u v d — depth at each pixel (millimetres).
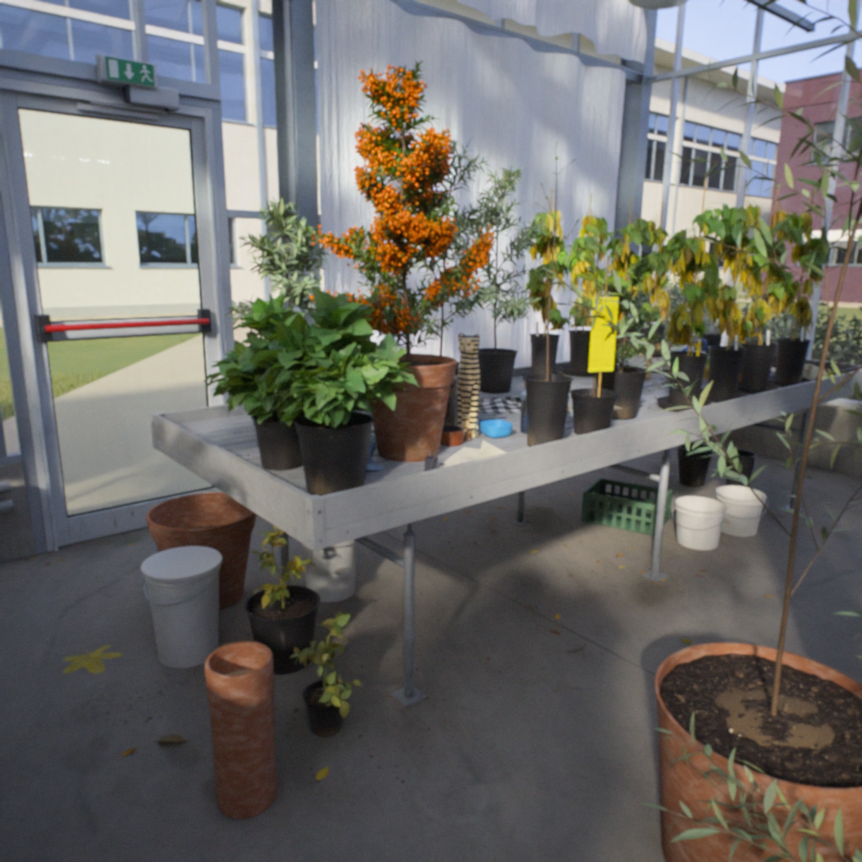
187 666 2316
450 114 3947
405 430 2036
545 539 3422
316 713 1964
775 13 3987
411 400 2000
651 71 5179
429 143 1853
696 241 2662
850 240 1191
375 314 1859
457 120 3974
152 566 2294
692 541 3324
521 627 2597
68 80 2907
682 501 3463
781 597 2856
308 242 2424
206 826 1671
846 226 1316
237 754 1647
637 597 2840
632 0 3333
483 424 2369
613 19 4777
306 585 2818
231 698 1607
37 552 3181
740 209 2830
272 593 2196
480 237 1991
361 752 1928
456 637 2522
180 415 2518
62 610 2680
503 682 2256
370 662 2359
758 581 2997
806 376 3516
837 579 3025
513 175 3003
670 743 1470
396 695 2174
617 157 4977
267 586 2265
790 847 1310
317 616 2658
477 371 2316
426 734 2005
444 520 3649
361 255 2008
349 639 2500
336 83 3550
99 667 2309
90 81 2959
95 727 2017
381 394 1719
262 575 2996
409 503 1797
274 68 3562
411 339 4176
